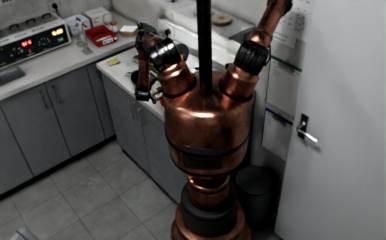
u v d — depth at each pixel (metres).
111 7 3.303
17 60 2.650
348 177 1.754
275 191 2.592
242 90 1.465
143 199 2.808
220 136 1.448
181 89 1.511
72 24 2.927
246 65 1.404
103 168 3.075
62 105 2.750
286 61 1.945
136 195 2.841
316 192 1.989
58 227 2.651
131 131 2.726
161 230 2.592
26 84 2.465
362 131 1.570
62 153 2.967
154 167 2.684
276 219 2.431
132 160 3.129
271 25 1.439
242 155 1.607
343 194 1.832
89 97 2.872
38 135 2.742
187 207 1.911
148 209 2.735
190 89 1.519
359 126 1.571
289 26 1.830
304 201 2.108
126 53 2.705
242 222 2.031
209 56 1.385
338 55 1.495
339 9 1.399
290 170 2.082
